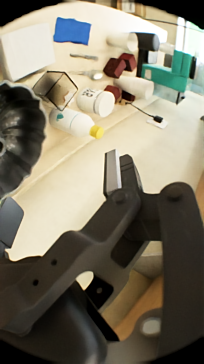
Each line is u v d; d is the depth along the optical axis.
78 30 0.327
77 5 0.248
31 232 0.370
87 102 0.497
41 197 0.438
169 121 0.754
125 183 0.073
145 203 0.059
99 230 0.053
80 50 0.394
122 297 0.282
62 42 0.325
